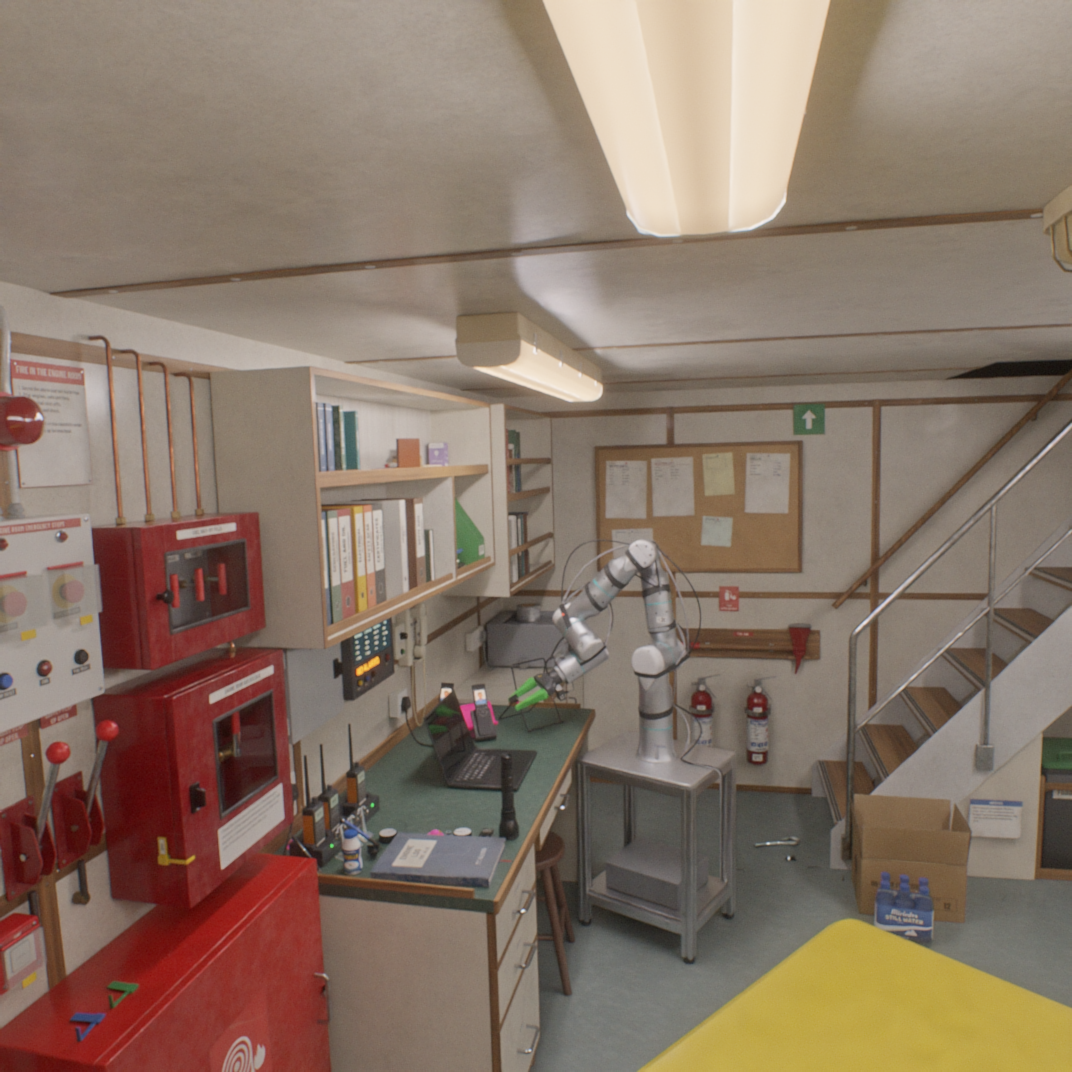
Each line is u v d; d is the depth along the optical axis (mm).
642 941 2998
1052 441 3092
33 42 604
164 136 794
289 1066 1794
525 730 3118
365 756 2756
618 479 4278
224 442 1942
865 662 4118
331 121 775
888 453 3992
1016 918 3046
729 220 737
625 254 1330
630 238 1232
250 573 1849
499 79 699
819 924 3066
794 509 4101
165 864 1552
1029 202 1080
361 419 2731
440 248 1261
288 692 2121
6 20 572
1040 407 3759
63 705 1396
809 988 711
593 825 3972
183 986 1452
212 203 1005
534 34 625
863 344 2532
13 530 1296
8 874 1359
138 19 581
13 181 897
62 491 1498
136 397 1693
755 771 4298
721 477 4162
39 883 1430
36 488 1440
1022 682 3236
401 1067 2017
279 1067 1754
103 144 806
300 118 765
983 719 3268
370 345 2284
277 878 1837
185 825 1552
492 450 3408
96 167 867
